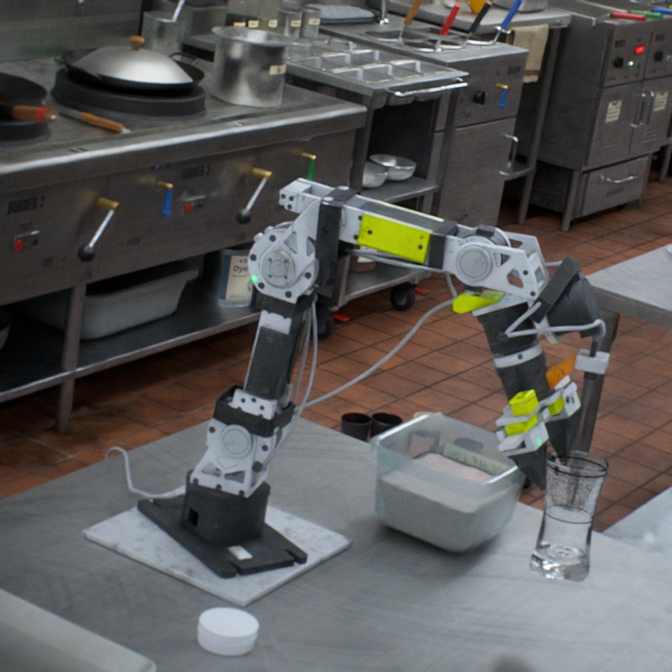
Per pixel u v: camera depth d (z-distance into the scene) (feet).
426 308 21.146
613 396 19.293
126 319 16.853
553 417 7.299
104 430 16.252
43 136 15.418
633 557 8.196
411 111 20.832
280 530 7.800
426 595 7.510
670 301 12.192
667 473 17.450
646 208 27.610
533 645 7.246
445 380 18.926
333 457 8.733
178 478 8.216
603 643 7.359
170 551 7.446
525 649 7.203
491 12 23.713
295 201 7.134
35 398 16.696
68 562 7.280
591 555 8.144
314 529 7.864
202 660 6.718
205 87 18.483
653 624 7.593
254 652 6.836
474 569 7.816
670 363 20.665
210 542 7.491
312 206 7.088
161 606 7.058
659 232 26.332
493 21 23.000
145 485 8.088
